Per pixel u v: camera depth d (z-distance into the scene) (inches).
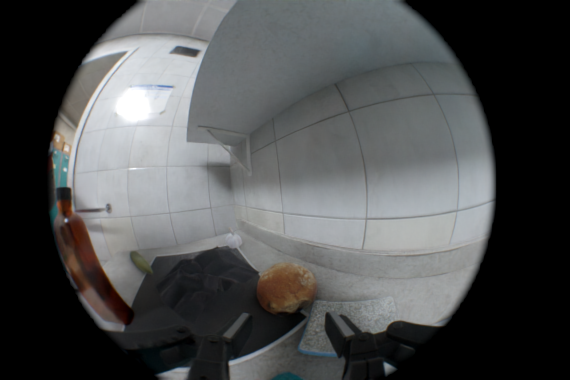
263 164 12.94
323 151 7.52
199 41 10.43
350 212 6.15
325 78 5.22
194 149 16.04
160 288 2.74
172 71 9.41
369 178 5.13
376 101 3.72
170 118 12.17
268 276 4.82
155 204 10.60
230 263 8.24
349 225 6.14
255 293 4.94
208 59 2.97
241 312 3.23
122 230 5.04
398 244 3.11
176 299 2.62
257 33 1.99
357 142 5.50
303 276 4.54
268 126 11.93
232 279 6.00
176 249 9.32
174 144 13.32
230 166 20.83
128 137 6.49
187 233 13.78
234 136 14.73
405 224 3.00
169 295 2.55
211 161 18.35
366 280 3.68
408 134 2.62
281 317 2.91
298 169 9.37
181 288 3.66
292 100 8.33
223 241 13.63
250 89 6.57
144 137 8.99
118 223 4.68
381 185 4.51
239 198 18.35
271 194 12.16
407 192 3.09
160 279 3.63
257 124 12.42
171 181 12.98
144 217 8.80
